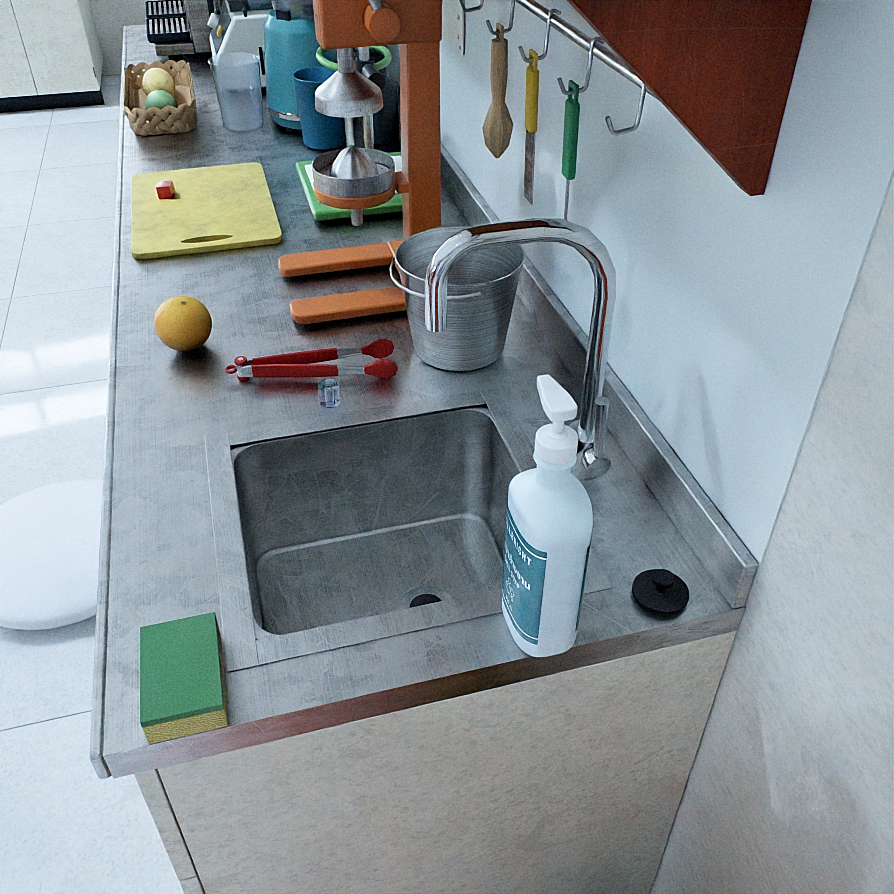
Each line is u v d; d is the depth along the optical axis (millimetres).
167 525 910
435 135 1168
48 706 1734
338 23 1044
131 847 1514
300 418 1053
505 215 1321
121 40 4898
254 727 734
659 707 898
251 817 819
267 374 1107
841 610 686
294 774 794
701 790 995
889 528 617
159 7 2396
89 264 3194
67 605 1823
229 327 1217
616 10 566
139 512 925
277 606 1059
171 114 1785
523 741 867
